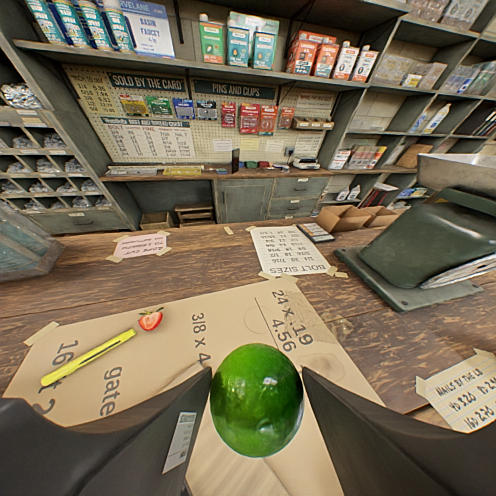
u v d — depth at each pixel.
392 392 0.258
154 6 0.752
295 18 0.927
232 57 0.847
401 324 0.347
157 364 0.272
